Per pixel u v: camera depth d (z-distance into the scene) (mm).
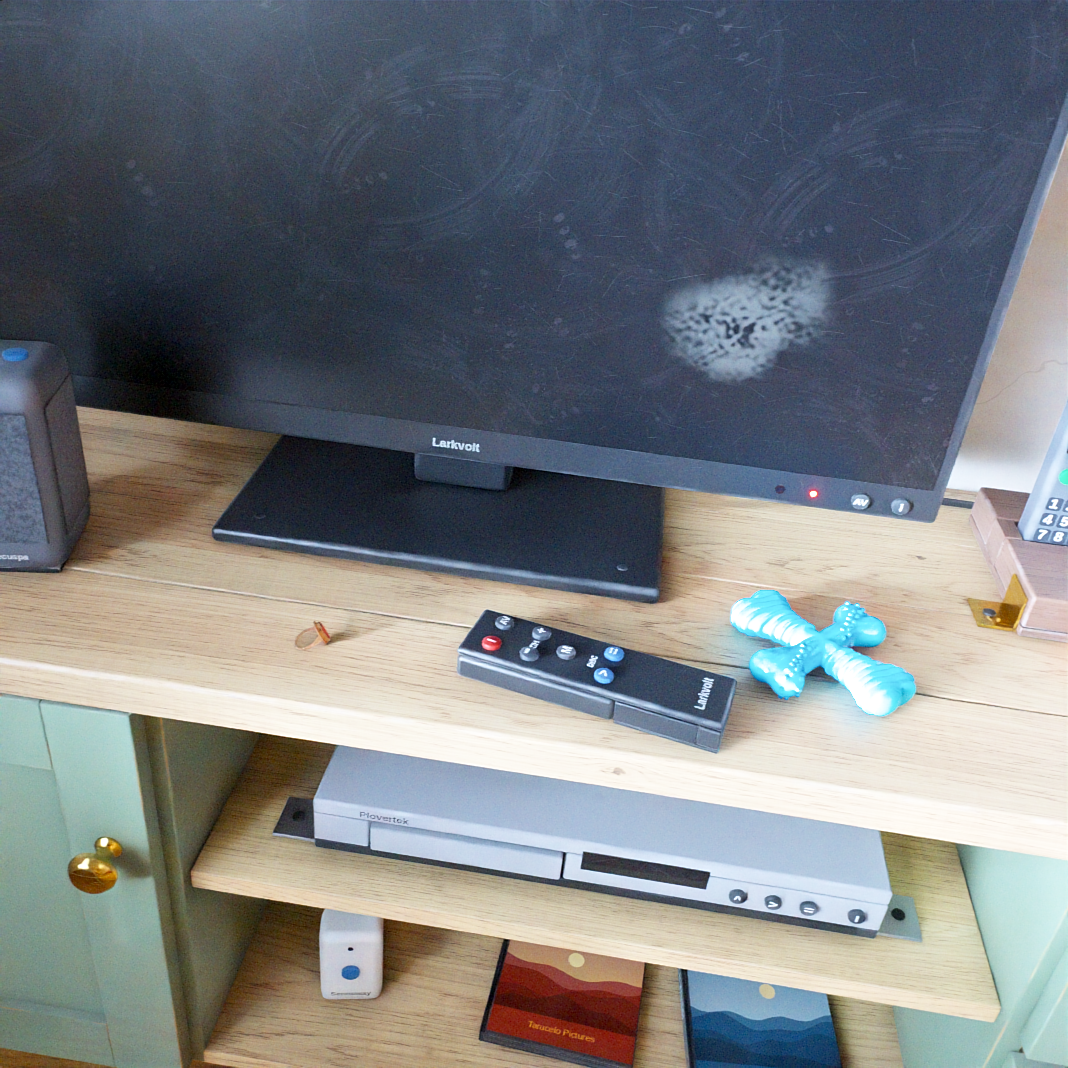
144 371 816
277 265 757
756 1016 954
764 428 774
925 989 763
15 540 719
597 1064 910
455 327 764
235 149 718
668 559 830
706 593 794
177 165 729
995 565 843
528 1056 918
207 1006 889
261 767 891
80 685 667
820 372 746
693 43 648
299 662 686
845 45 638
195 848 803
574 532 825
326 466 881
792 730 671
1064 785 650
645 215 705
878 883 767
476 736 647
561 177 700
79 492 755
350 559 787
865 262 703
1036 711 710
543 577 773
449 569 779
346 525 806
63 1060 983
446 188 713
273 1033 917
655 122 674
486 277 742
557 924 782
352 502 835
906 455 770
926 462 771
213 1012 908
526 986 959
